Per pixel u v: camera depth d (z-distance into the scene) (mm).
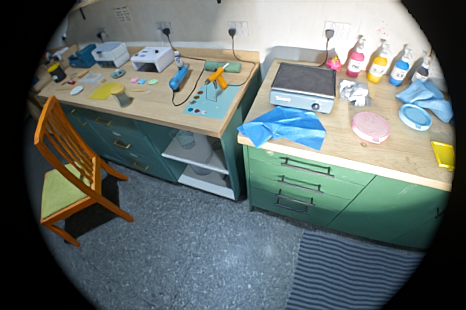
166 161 1314
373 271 1069
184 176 1537
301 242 1240
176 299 1082
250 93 1094
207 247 1280
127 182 1667
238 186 1329
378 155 586
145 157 1315
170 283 1144
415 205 692
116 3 1068
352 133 654
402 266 1047
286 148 648
